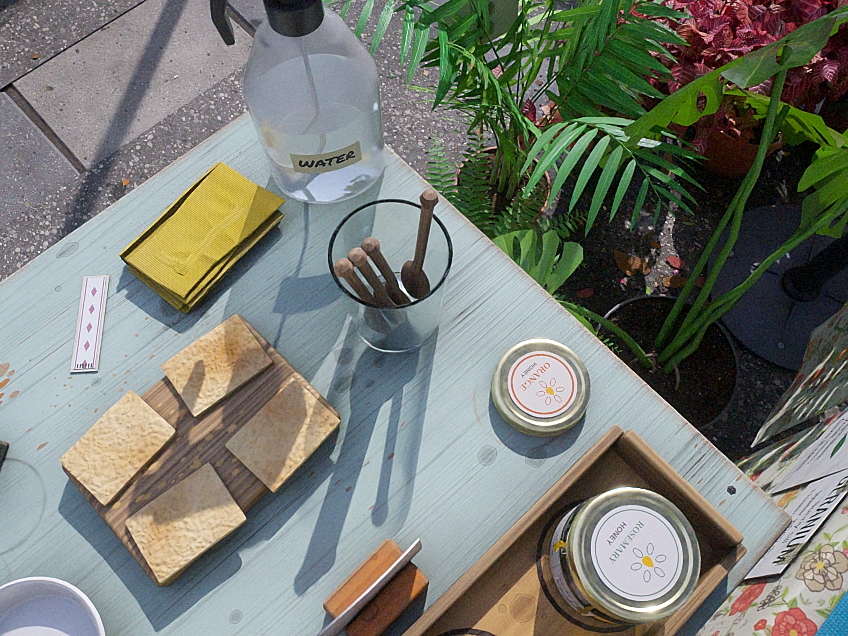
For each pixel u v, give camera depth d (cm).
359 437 47.4
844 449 69.2
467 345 49.9
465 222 53.7
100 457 44.8
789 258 145.9
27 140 161.1
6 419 48.1
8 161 158.9
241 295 51.5
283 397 46.3
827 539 55.8
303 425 45.5
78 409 48.3
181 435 45.8
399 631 42.7
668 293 144.4
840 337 107.1
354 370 49.2
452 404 48.2
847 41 111.6
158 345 50.1
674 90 111.7
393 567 39.2
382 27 83.1
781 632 52.3
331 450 47.1
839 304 141.8
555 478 46.2
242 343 47.8
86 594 43.7
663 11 88.6
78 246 53.3
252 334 48.5
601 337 115.0
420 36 86.7
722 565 41.2
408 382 48.8
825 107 147.5
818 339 115.2
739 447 132.0
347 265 38.6
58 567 44.3
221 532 43.0
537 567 43.4
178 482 44.7
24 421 48.0
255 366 47.1
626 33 97.0
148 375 49.2
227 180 53.5
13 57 170.6
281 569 44.2
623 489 37.1
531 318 50.6
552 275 84.9
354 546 44.7
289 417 45.8
